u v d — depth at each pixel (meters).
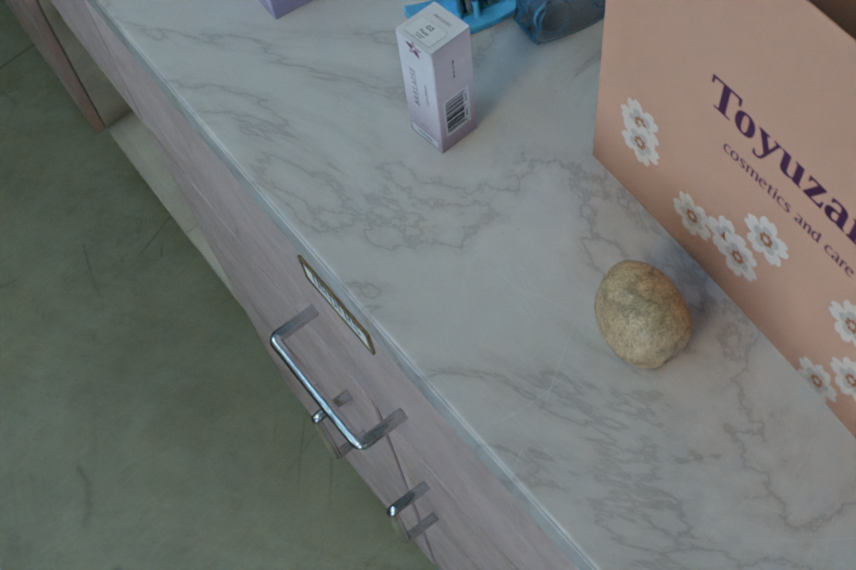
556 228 0.494
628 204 0.497
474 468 0.515
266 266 0.719
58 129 1.744
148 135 1.584
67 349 1.514
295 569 1.314
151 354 1.496
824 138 0.330
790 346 0.437
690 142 0.418
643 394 0.447
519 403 0.451
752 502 0.416
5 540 1.362
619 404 0.446
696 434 0.435
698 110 0.397
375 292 0.485
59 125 1.748
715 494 0.420
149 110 0.748
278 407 1.435
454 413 0.452
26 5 1.317
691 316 0.463
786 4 0.306
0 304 1.568
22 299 1.568
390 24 0.572
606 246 0.486
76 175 1.684
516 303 0.475
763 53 0.334
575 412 0.446
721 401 0.441
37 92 1.799
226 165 0.560
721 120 0.386
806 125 0.336
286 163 0.529
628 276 0.425
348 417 0.911
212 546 1.339
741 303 0.459
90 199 1.654
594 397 0.448
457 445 0.514
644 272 0.426
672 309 0.417
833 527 0.406
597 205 0.498
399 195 0.512
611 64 0.439
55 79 1.810
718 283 0.469
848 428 0.426
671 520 0.417
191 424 1.433
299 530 1.341
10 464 1.423
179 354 1.491
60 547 1.352
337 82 0.554
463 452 0.512
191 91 0.562
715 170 0.412
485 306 0.476
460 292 0.481
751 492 0.419
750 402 0.439
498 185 0.509
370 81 0.552
